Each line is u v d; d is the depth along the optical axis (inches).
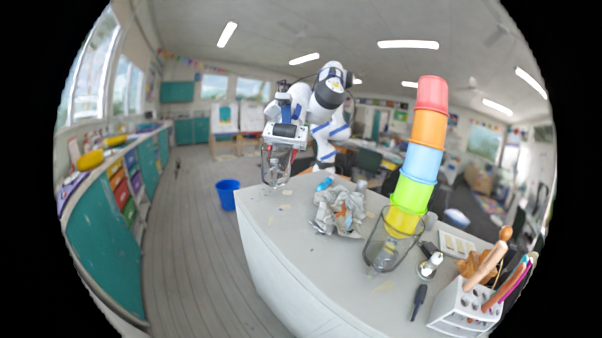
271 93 213.89
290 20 71.00
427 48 59.97
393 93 216.54
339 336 4.95
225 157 113.09
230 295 21.23
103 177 9.36
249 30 81.94
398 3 32.91
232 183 57.32
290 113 14.64
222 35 81.16
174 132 125.64
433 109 6.98
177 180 63.44
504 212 40.44
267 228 10.28
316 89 15.41
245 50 121.92
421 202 8.57
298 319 9.25
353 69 157.27
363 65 136.80
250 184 76.09
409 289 5.06
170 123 111.87
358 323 3.87
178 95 114.39
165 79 101.39
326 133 33.00
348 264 7.65
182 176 69.03
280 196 15.10
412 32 51.79
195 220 41.41
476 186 90.46
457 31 25.99
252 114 124.42
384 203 15.50
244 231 14.42
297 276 7.16
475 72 45.62
